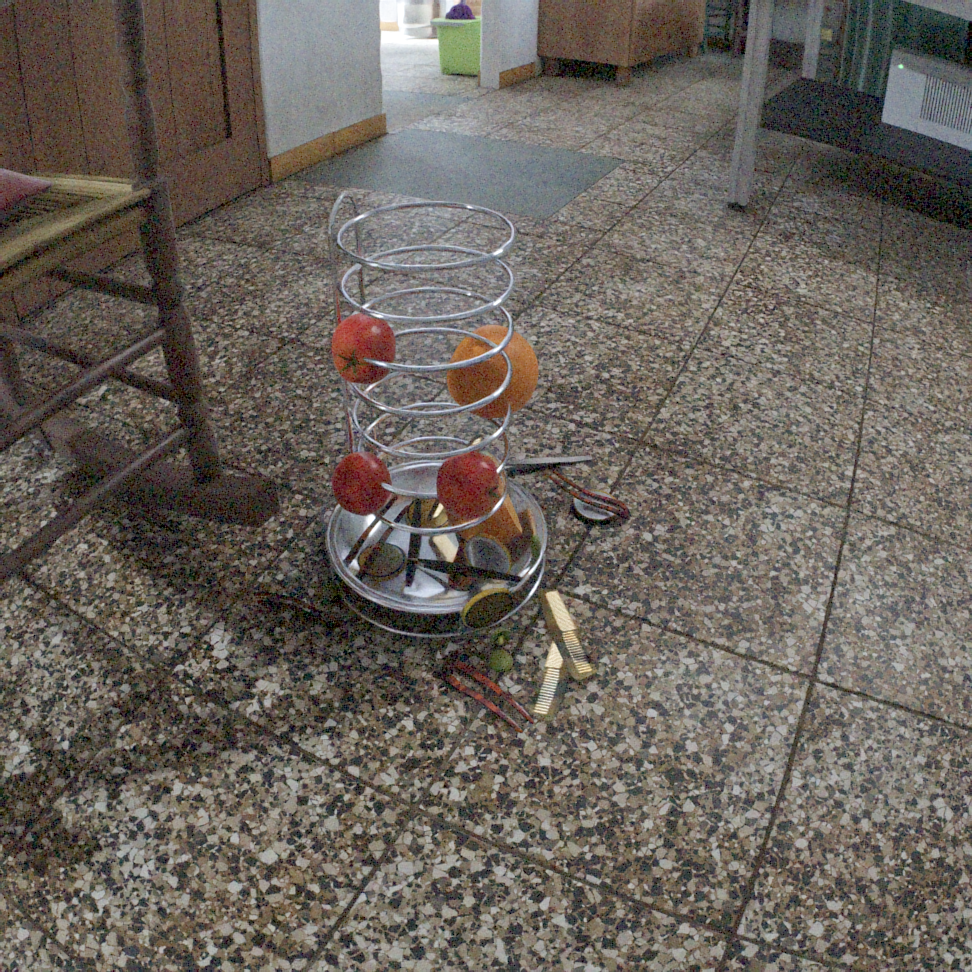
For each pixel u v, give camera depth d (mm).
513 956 564
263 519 833
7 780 650
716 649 819
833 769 697
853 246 1747
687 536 955
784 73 3900
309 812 664
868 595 877
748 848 637
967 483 1045
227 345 1296
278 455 1064
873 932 558
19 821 617
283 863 622
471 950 568
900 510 996
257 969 541
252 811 660
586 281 1495
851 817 653
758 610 861
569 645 817
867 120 1967
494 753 722
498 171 2034
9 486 1002
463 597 848
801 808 666
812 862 620
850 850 626
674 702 767
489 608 801
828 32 3926
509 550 908
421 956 562
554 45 3064
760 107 1700
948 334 1419
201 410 822
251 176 1894
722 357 1289
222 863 616
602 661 808
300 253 1594
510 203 1831
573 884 617
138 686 759
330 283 1477
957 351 1365
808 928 570
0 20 1067
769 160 2292
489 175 2004
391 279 1488
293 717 744
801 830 647
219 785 678
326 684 778
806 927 571
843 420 1159
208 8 1533
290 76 1872
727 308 1432
